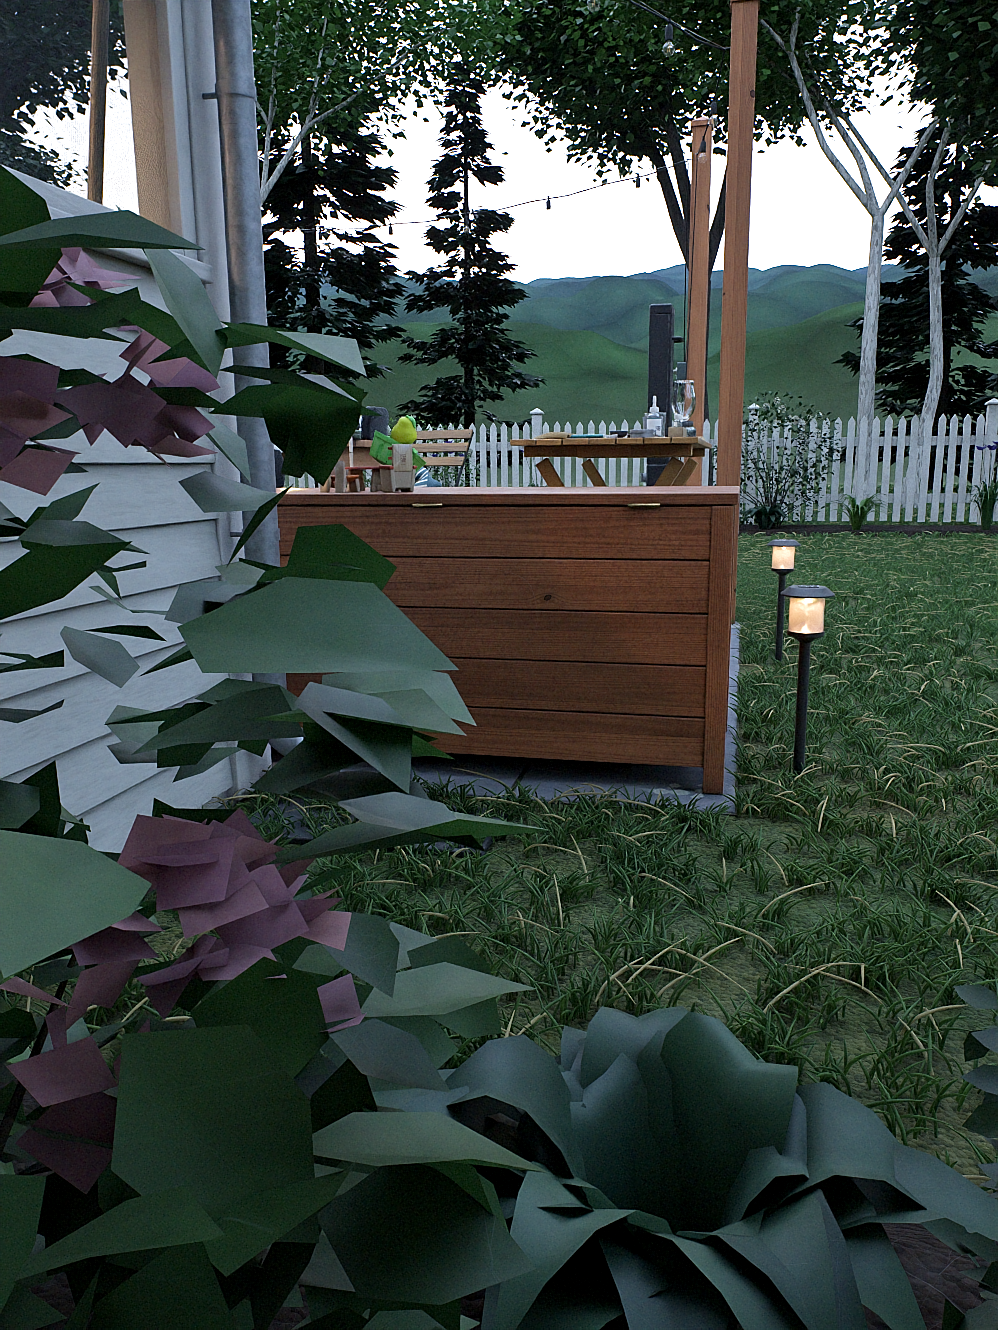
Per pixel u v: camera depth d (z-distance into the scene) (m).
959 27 5.918
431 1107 0.654
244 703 0.382
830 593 1.973
